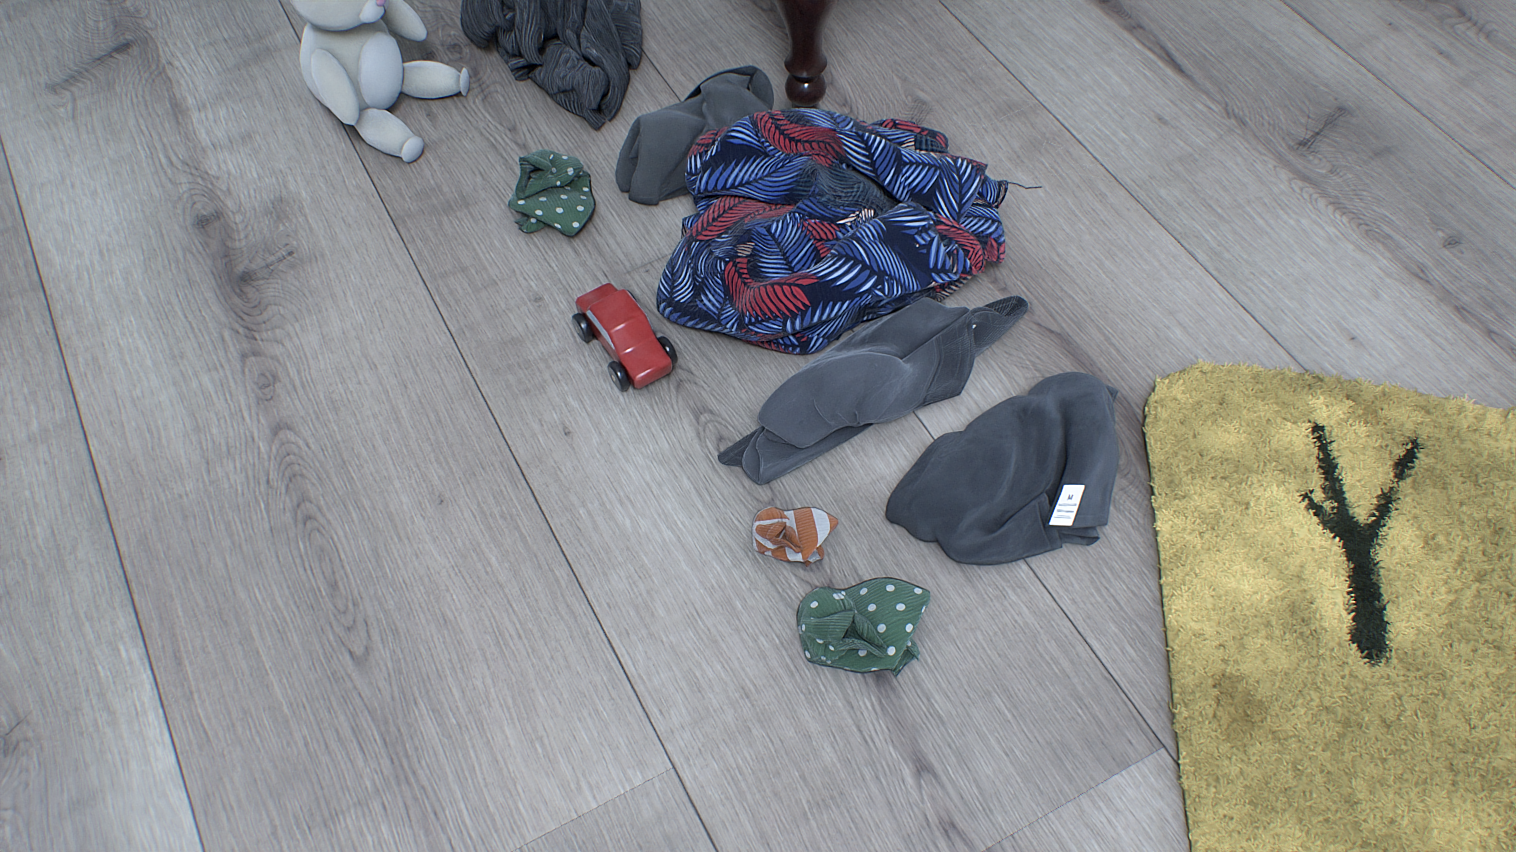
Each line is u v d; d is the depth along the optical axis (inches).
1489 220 48.53
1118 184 50.17
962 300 47.11
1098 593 40.24
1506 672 37.95
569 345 46.48
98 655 40.09
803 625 38.59
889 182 46.24
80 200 51.43
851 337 45.51
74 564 41.96
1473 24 54.85
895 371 42.78
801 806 36.73
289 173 51.94
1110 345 45.73
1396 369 44.75
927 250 45.00
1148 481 42.49
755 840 36.23
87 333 47.50
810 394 42.41
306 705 38.94
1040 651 39.20
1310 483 41.79
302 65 50.70
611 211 50.19
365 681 39.32
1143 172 50.50
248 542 42.23
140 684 39.49
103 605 41.08
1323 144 51.07
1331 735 37.03
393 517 42.60
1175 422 43.07
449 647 39.88
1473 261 47.41
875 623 38.96
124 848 36.65
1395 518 40.84
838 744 37.73
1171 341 45.75
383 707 38.82
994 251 46.86
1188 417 43.40
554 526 42.22
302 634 40.28
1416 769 36.34
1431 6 55.59
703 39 55.84
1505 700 37.30
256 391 45.74
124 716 38.92
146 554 42.09
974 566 40.91
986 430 41.28
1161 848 35.76
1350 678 37.99
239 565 41.75
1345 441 42.62
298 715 38.76
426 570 41.44
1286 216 48.96
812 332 44.70
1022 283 47.48
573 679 39.15
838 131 46.34
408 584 41.17
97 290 48.69
